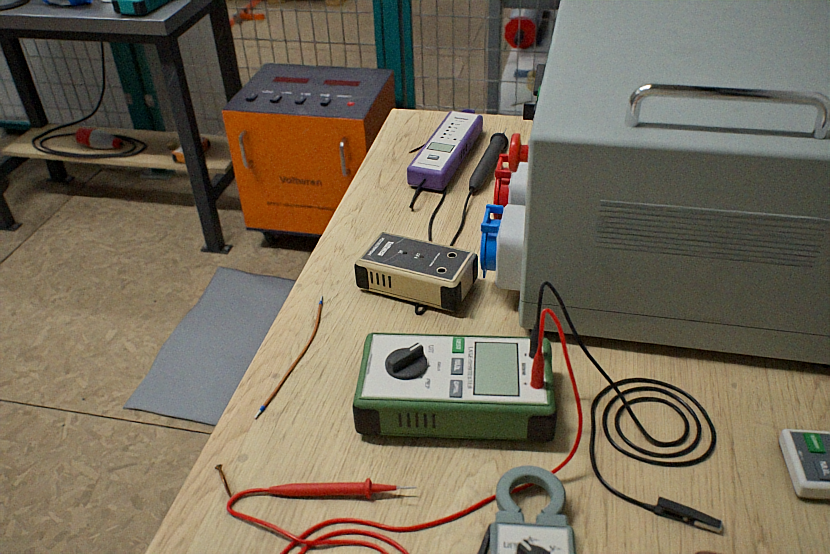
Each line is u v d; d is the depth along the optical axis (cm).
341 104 215.0
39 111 272.4
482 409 70.4
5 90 286.0
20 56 260.5
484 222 84.4
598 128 70.2
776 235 70.1
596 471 69.7
